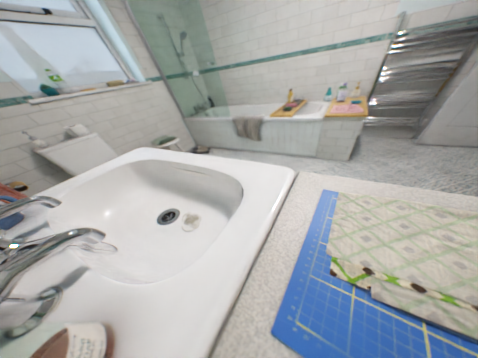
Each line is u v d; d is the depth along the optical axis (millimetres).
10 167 1054
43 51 1169
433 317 134
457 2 1028
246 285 180
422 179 1184
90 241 211
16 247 247
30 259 167
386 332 134
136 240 392
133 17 1378
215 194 473
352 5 1217
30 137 1031
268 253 207
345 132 1324
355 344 131
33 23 1106
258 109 2167
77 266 229
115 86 1410
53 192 425
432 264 160
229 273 188
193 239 372
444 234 182
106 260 286
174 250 355
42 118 1118
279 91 1931
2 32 1019
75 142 1156
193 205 470
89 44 1359
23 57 1104
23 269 163
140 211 483
